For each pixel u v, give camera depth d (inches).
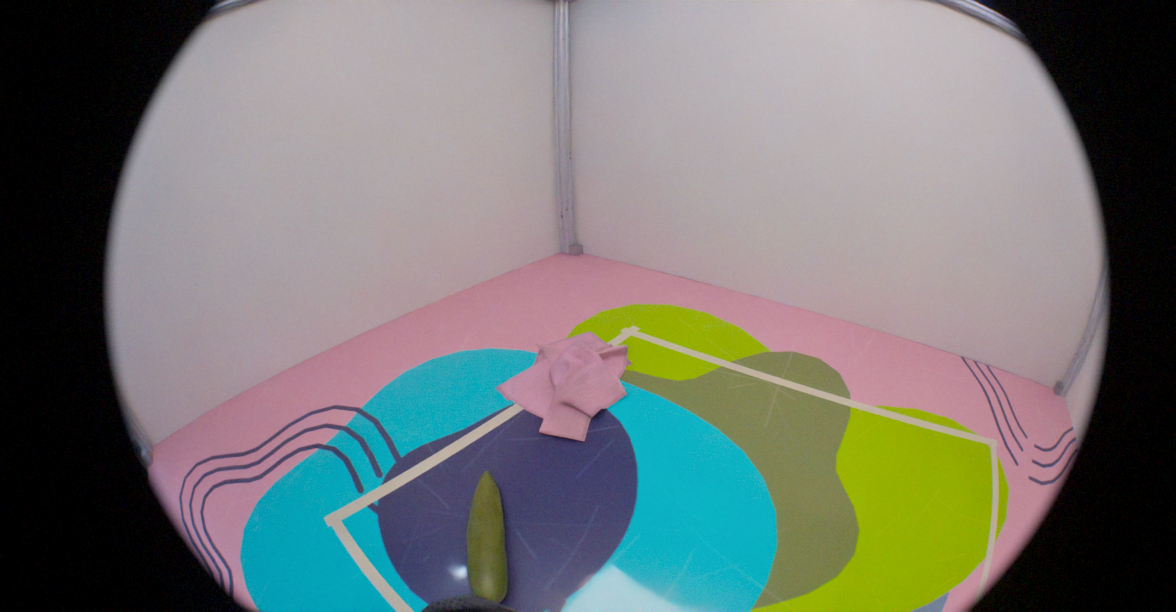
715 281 31.75
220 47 6.34
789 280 27.43
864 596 6.25
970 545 5.42
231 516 6.70
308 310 20.19
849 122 19.47
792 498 12.02
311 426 14.79
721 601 8.04
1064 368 9.54
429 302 29.05
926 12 10.07
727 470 14.02
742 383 19.60
